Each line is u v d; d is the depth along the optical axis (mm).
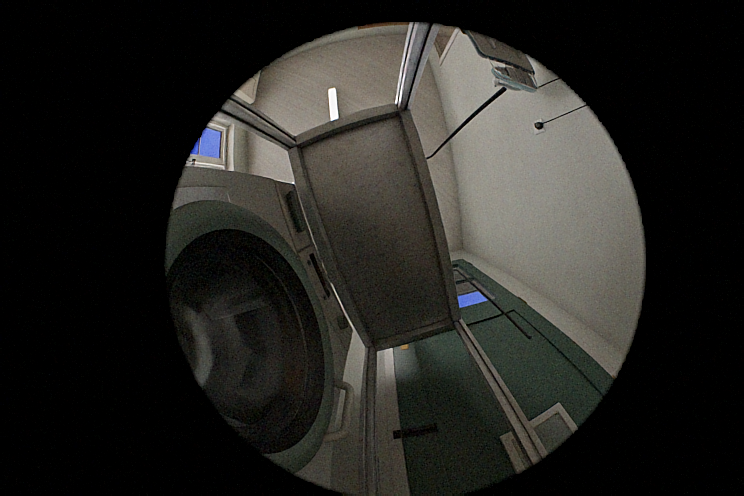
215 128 871
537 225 929
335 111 1514
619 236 378
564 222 707
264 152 1570
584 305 620
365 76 1435
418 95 1608
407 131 454
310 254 497
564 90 335
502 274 1393
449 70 1160
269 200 336
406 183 539
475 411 457
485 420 411
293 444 130
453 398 532
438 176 1967
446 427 424
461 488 194
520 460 216
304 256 458
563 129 492
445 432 406
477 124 1203
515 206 1103
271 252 279
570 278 720
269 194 338
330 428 268
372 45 1220
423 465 295
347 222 554
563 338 604
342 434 203
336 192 520
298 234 450
